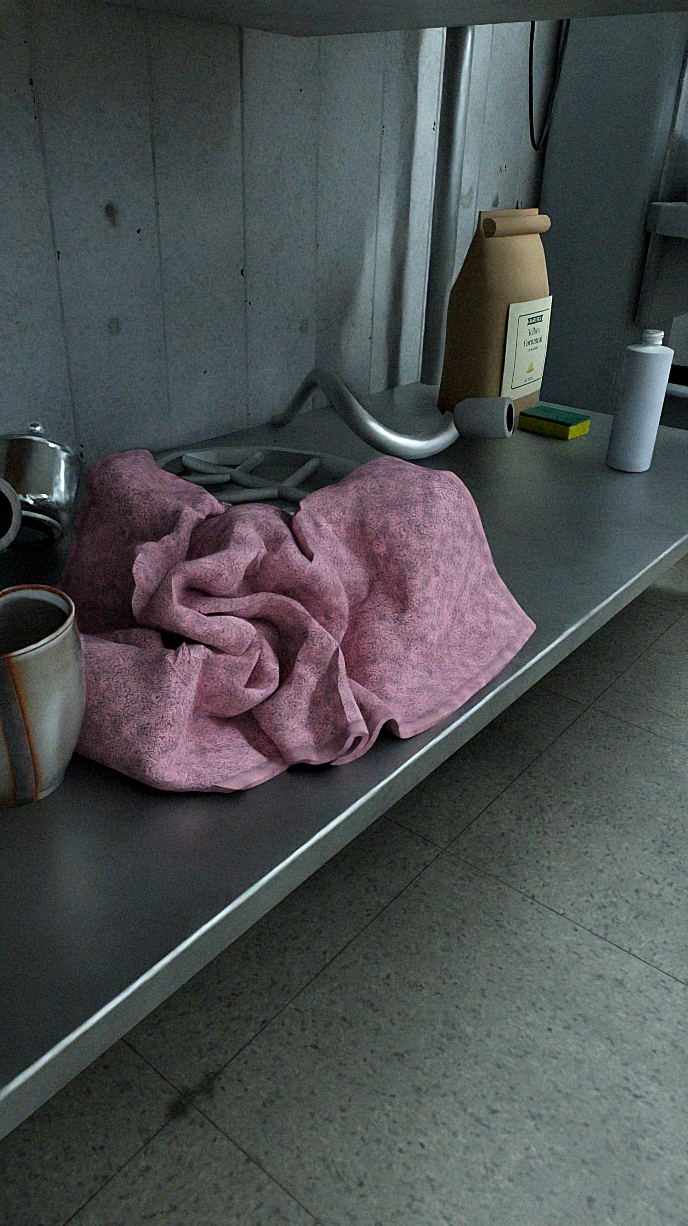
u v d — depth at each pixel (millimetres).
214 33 956
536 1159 531
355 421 1005
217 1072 574
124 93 895
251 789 490
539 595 724
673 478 1011
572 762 887
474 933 686
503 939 681
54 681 434
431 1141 539
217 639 515
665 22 1334
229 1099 559
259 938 675
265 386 1200
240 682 532
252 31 994
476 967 657
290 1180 516
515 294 1122
